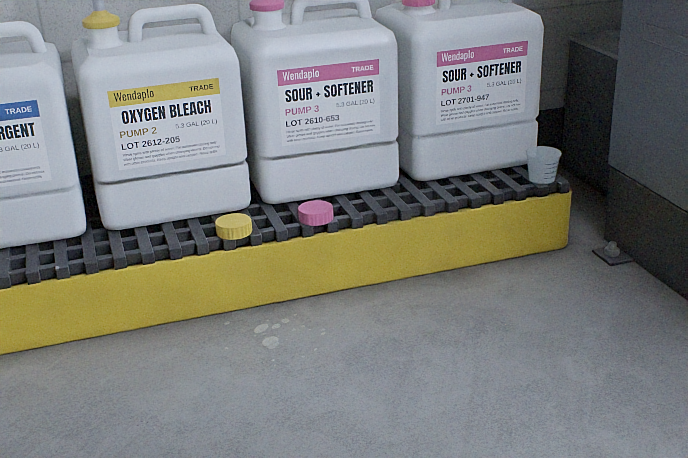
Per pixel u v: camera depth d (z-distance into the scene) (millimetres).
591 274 1817
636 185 1804
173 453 1361
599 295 1741
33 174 1622
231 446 1371
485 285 1792
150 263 1645
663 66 1661
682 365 1521
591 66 2124
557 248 1914
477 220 1822
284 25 1770
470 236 1832
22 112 1573
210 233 1742
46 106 1581
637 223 1822
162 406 1469
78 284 1612
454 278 1822
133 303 1660
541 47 1848
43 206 1652
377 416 1425
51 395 1507
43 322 1620
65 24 1850
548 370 1522
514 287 1781
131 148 1659
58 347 1641
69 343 1652
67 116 1621
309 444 1369
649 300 1717
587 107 2170
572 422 1395
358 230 1746
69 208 1668
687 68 1598
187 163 1706
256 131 1746
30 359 1608
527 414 1416
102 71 1591
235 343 1632
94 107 1609
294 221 1767
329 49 1704
